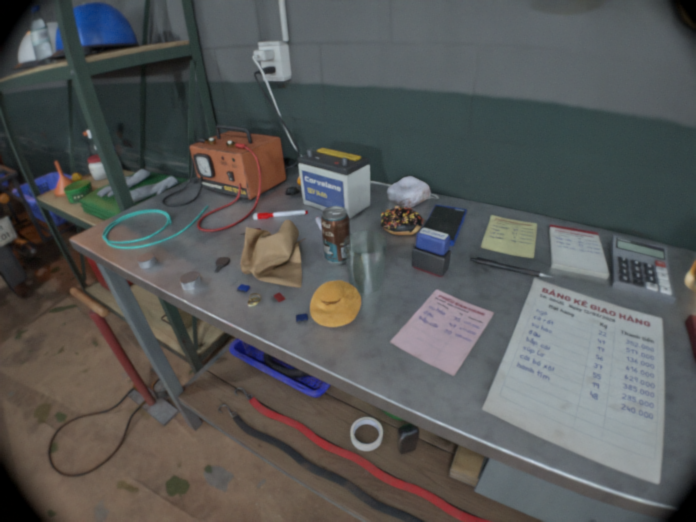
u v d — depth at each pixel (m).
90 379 1.466
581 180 0.738
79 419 1.299
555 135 0.720
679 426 0.371
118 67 0.866
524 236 0.736
